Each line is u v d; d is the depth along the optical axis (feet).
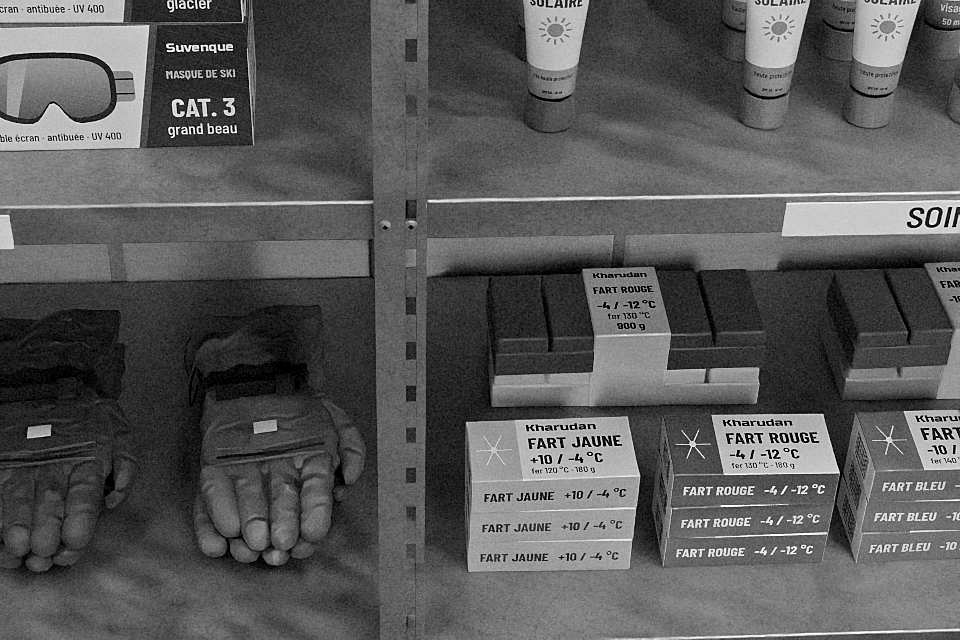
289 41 4.416
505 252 6.077
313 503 4.943
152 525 5.147
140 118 3.991
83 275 6.034
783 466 4.880
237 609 4.911
